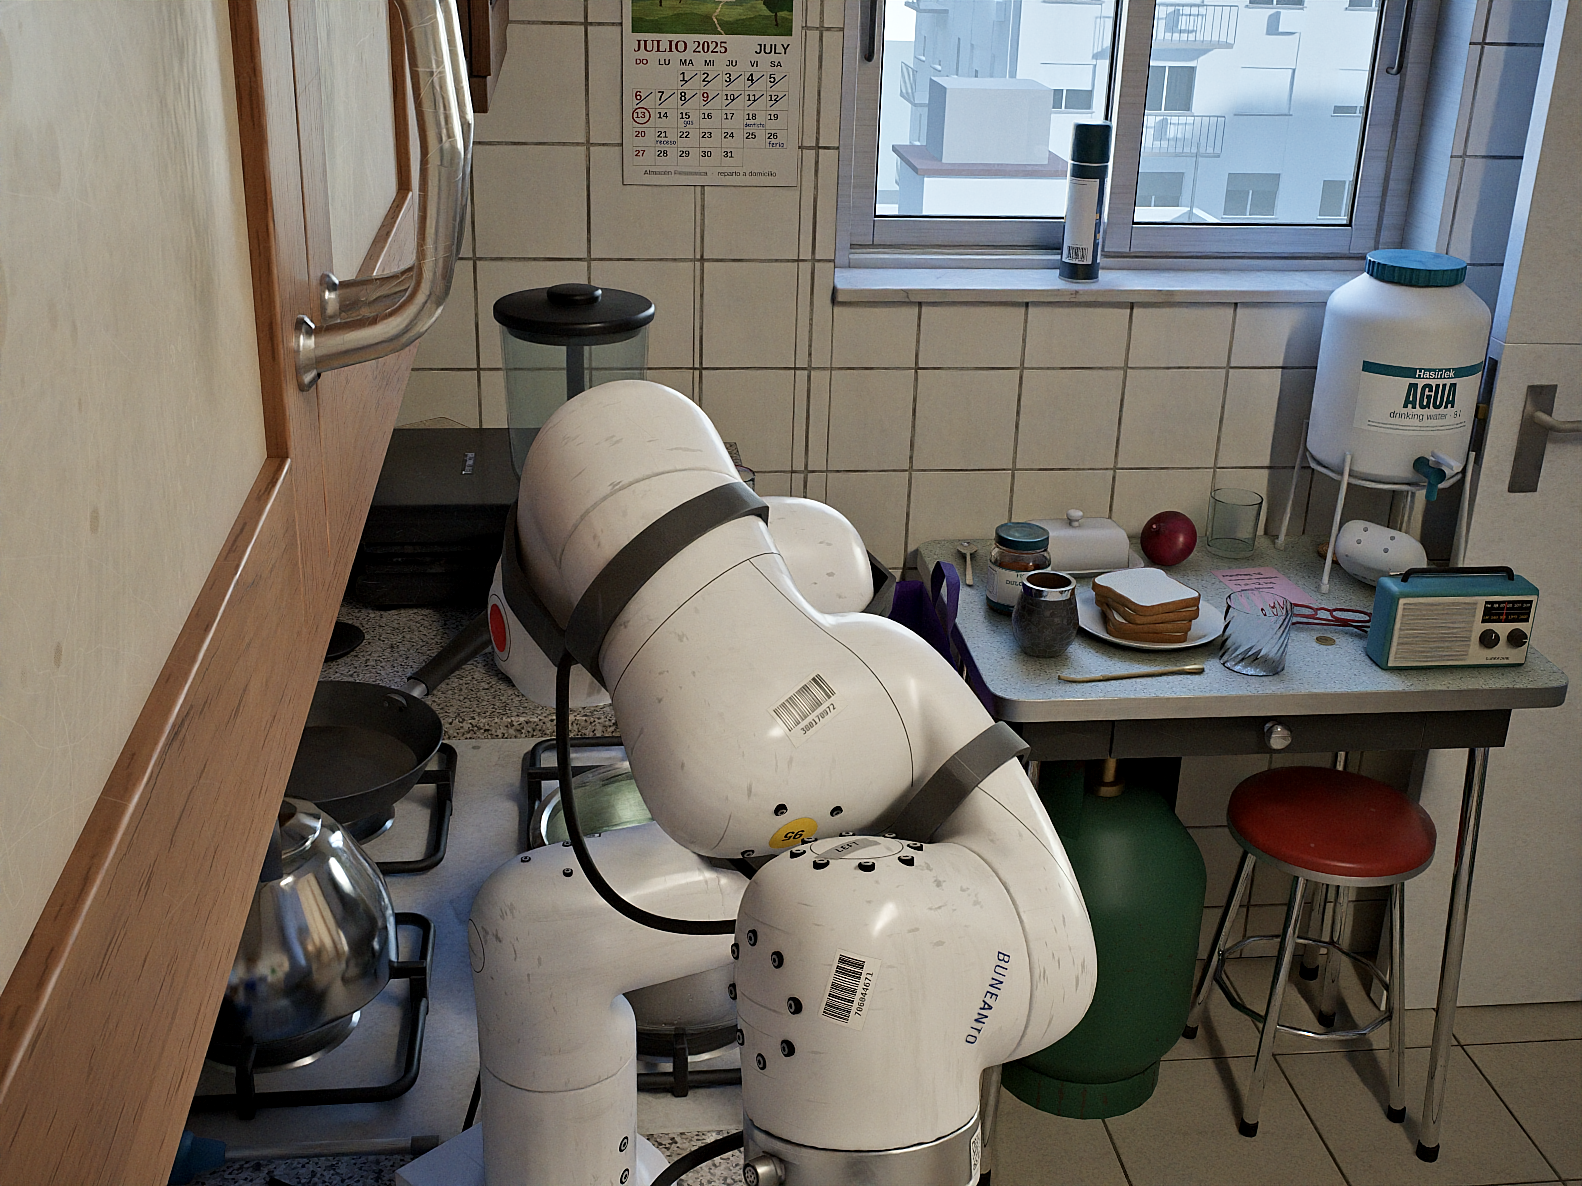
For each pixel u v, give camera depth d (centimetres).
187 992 35.6
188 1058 35.6
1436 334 226.2
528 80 225.2
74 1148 26.3
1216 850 282.4
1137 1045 244.9
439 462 196.1
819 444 248.4
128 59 33.2
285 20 47.4
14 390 26.1
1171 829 243.0
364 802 139.3
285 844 115.7
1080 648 221.0
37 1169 24.5
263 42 43.9
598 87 226.5
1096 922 236.5
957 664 254.4
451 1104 116.4
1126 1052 244.7
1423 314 226.3
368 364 65.2
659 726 59.7
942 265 251.1
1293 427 256.2
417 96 46.4
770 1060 55.1
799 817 60.0
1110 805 241.9
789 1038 54.4
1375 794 248.8
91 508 30.1
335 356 48.5
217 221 41.2
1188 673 215.1
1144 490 257.1
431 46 45.8
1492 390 240.2
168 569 35.7
